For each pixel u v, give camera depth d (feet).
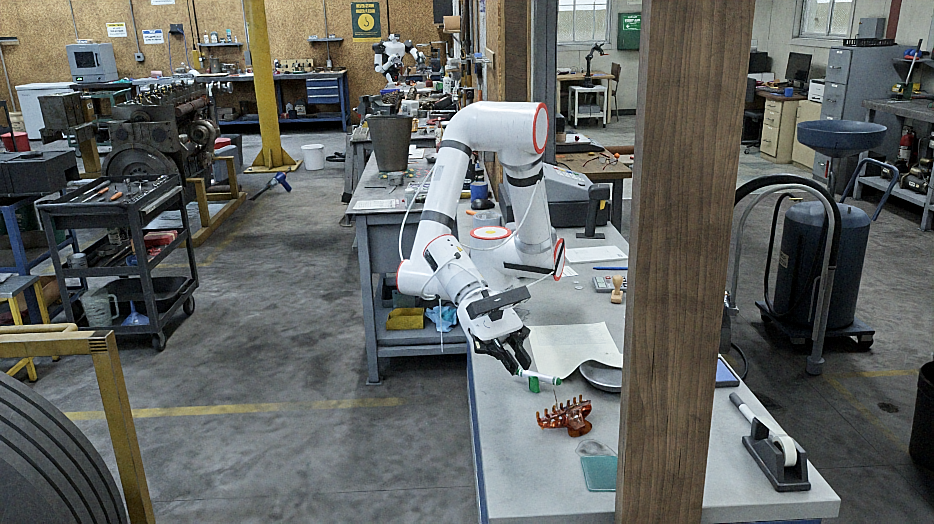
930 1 20.401
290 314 14.088
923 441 8.880
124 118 17.969
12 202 12.354
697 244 3.132
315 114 35.658
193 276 14.283
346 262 16.939
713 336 3.291
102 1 35.342
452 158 5.253
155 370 12.004
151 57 36.340
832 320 11.769
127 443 6.462
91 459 5.534
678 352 3.312
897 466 8.968
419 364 11.933
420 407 10.636
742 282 15.000
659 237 3.113
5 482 4.830
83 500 5.308
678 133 2.959
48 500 4.973
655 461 3.516
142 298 13.650
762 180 10.375
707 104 2.923
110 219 11.717
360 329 13.324
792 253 11.825
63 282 11.858
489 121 5.186
